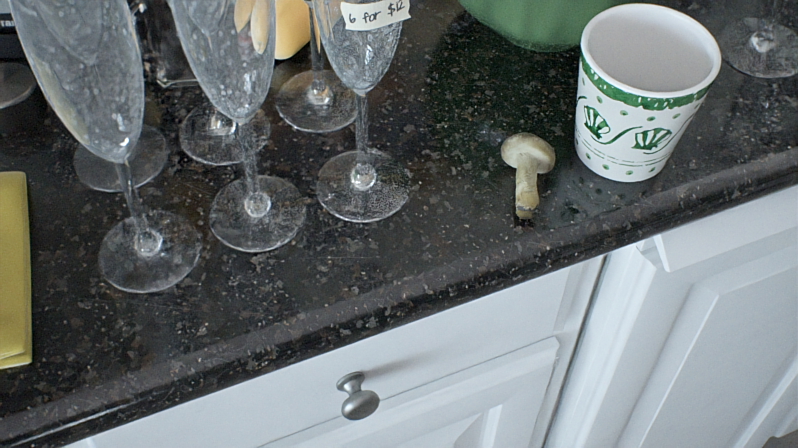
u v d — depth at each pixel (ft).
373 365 2.237
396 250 1.969
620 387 2.896
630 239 2.074
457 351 2.365
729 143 2.188
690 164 2.143
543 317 2.421
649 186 2.097
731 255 2.482
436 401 2.573
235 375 1.826
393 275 1.928
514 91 2.286
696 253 2.252
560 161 2.141
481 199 2.063
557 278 2.288
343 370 2.194
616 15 2.016
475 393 2.609
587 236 2.026
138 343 1.813
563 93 2.285
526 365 2.649
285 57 2.310
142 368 1.779
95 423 1.751
